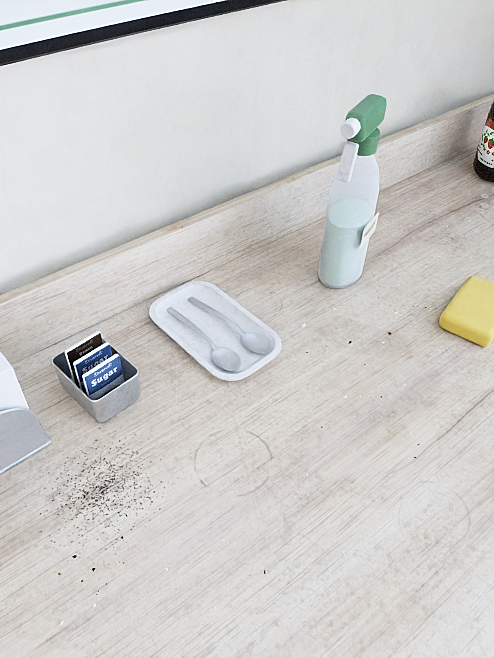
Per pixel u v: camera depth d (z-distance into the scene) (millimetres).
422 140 949
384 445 607
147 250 707
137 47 591
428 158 994
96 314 715
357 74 823
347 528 542
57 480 571
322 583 505
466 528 543
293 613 487
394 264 822
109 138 633
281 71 731
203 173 749
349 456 597
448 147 1015
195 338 708
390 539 534
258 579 506
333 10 726
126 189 687
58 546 524
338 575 510
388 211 917
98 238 703
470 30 929
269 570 512
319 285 787
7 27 490
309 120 816
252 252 836
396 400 650
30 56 516
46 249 665
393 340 716
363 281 795
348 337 718
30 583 499
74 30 527
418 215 911
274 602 493
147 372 672
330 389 660
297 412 636
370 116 617
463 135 1023
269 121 769
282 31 695
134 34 569
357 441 610
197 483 572
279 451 600
